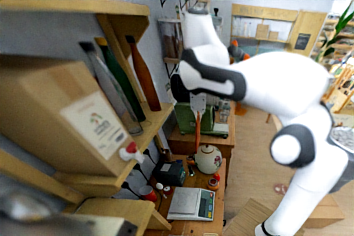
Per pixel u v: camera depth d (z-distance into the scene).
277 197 1.877
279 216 0.467
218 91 0.330
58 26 0.380
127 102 0.663
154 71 0.883
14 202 0.169
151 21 0.812
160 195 0.824
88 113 0.292
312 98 0.251
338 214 1.354
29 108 0.225
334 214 1.352
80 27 0.435
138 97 0.691
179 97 0.972
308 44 3.127
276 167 2.271
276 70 0.256
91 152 0.307
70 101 0.257
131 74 0.620
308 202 0.382
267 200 1.834
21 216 0.174
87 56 0.462
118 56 0.559
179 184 0.844
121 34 0.516
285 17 2.786
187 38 0.356
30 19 0.326
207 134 1.194
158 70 0.932
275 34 2.906
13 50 0.304
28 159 0.339
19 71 0.211
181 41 1.040
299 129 0.253
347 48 5.029
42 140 0.284
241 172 2.139
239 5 2.688
